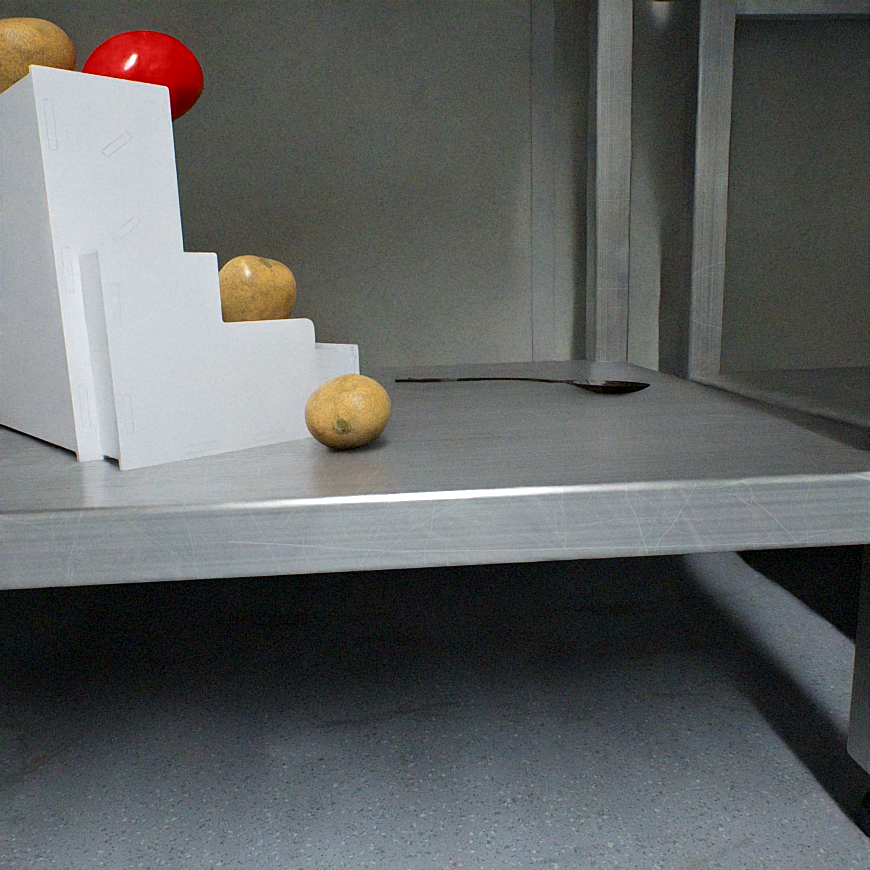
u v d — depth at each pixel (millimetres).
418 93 908
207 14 876
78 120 390
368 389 411
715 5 805
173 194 429
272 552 329
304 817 425
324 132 909
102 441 414
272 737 503
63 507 323
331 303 948
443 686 561
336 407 404
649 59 920
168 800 443
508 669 584
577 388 650
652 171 945
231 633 660
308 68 895
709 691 544
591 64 829
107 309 374
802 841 396
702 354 876
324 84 899
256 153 909
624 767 461
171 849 404
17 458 427
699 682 556
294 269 937
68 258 395
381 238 937
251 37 884
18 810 438
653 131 936
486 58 906
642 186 947
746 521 342
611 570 780
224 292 427
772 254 975
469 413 536
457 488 335
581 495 334
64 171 389
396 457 401
